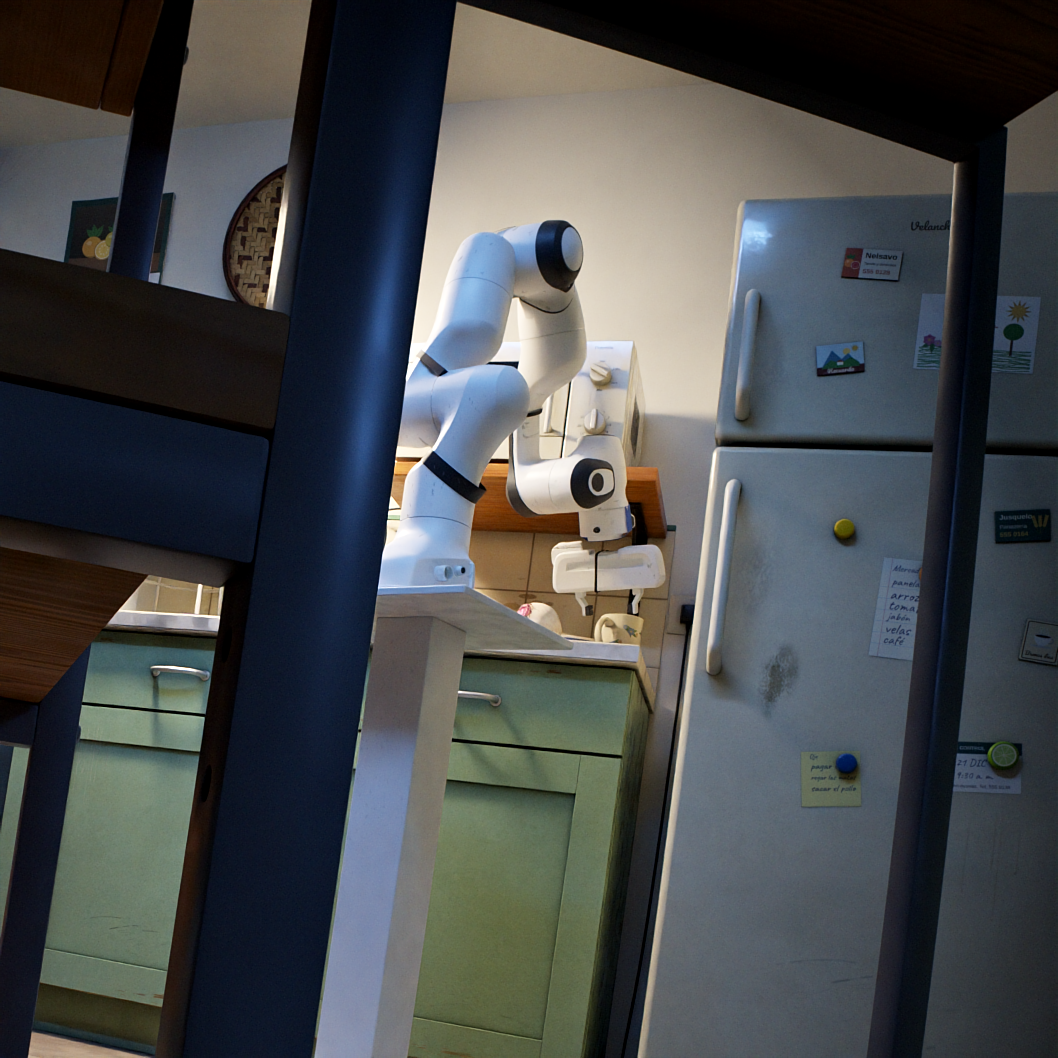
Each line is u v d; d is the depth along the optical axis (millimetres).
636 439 2631
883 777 1914
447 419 1927
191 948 216
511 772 2326
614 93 2871
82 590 373
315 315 219
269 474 217
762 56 782
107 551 220
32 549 227
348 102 221
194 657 2597
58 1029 2692
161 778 2605
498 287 1971
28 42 666
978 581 1889
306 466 218
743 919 1971
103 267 3350
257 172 3209
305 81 236
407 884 1902
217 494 214
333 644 218
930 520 818
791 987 1933
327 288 219
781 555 2005
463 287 1972
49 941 2665
